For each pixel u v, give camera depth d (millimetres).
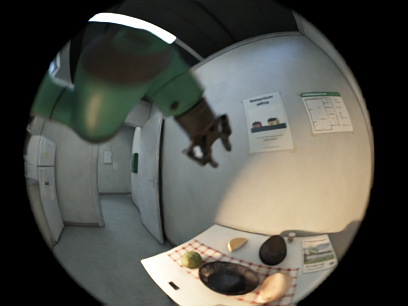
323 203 238
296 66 314
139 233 1262
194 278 209
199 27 736
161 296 234
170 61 82
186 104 137
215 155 814
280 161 489
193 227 898
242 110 677
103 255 448
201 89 140
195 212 900
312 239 186
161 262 285
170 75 105
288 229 368
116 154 3315
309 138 356
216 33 856
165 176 1298
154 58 52
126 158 3650
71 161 766
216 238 518
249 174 619
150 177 1336
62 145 596
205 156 249
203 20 572
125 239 979
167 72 99
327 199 221
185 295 114
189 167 1003
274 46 381
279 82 458
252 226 542
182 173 1067
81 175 917
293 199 399
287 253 216
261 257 264
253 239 443
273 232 432
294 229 338
